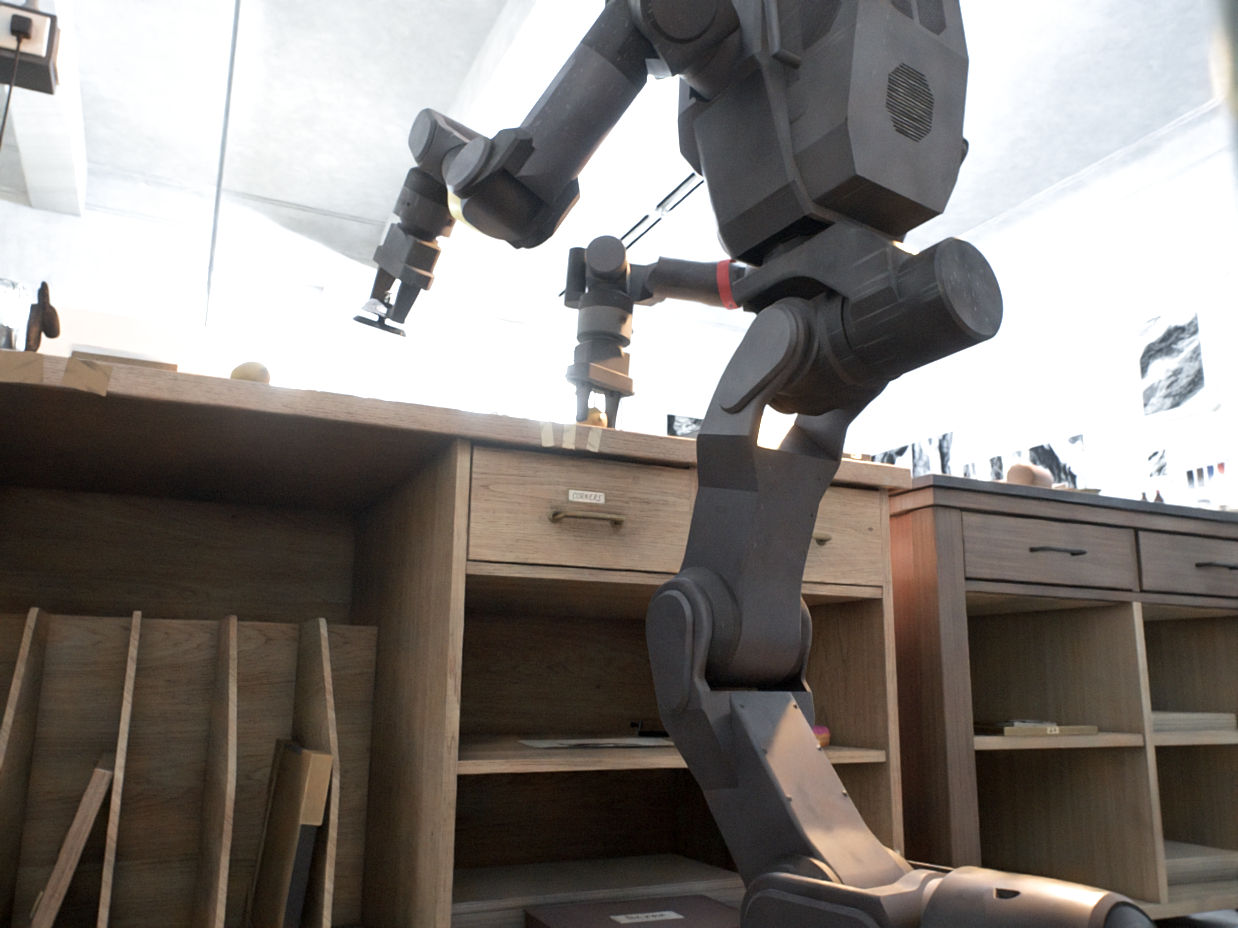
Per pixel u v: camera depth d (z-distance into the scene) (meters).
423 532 1.552
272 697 1.691
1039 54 5.395
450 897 1.306
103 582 1.852
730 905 1.838
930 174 1.129
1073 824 2.066
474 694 2.119
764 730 1.123
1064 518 1.924
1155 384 6.211
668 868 1.945
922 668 1.780
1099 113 5.942
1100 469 6.517
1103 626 2.047
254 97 5.867
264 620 1.963
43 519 1.828
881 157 1.079
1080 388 6.722
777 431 1.217
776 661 1.186
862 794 1.705
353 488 1.804
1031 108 5.898
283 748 1.573
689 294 1.566
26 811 1.512
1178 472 6.016
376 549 1.864
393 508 1.765
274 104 5.936
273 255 7.272
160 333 1.833
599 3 4.581
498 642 2.162
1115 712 2.003
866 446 8.706
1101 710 2.033
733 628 1.137
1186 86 5.667
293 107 5.965
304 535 2.025
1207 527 2.106
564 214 1.187
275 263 7.268
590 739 1.814
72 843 1.181
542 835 2.129
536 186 1.146
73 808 1.539
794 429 1.257
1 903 1.321
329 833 1.302
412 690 1.519
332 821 1.306
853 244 1.060
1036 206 7.031
